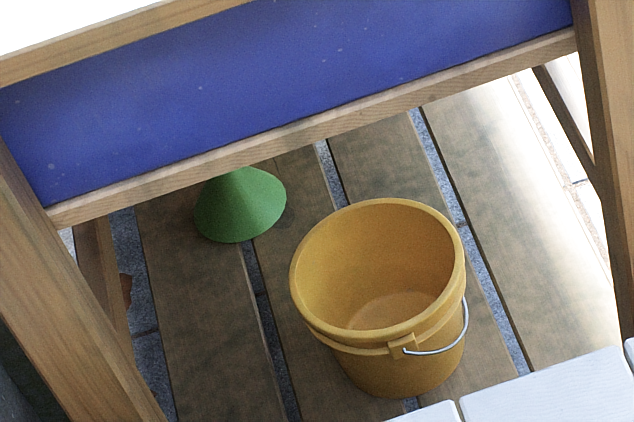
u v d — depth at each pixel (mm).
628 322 1037
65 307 869
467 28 858
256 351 1391
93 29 731
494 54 882
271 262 1460
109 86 826
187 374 1393
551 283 1362
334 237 1320
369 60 858
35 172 859
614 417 859
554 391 880
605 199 958
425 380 1297
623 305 1033
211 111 857
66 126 840
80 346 897
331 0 820
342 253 1335
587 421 861
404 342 1219
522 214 1424
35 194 871
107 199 885
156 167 880
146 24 737
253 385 1366
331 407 1329
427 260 1338
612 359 885
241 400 1358
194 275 1473
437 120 1534
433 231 1299
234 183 1470
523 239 1403
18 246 825
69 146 851
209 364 1394
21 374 1526
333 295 1345
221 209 1479
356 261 1348
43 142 844
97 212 891
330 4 822
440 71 883
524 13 860
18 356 1505
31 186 866
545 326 1332
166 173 882
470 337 1343
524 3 855
